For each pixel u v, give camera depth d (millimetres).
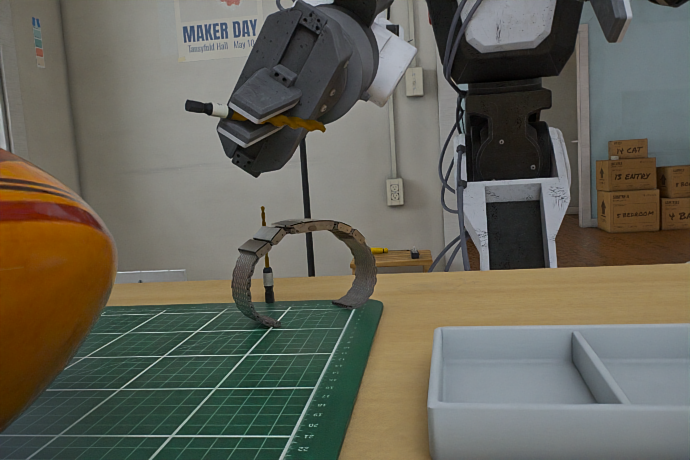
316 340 358
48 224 163
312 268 2614
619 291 444
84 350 368
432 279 530
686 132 6180
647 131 6230
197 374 311
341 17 468
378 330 383
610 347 290
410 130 2678
